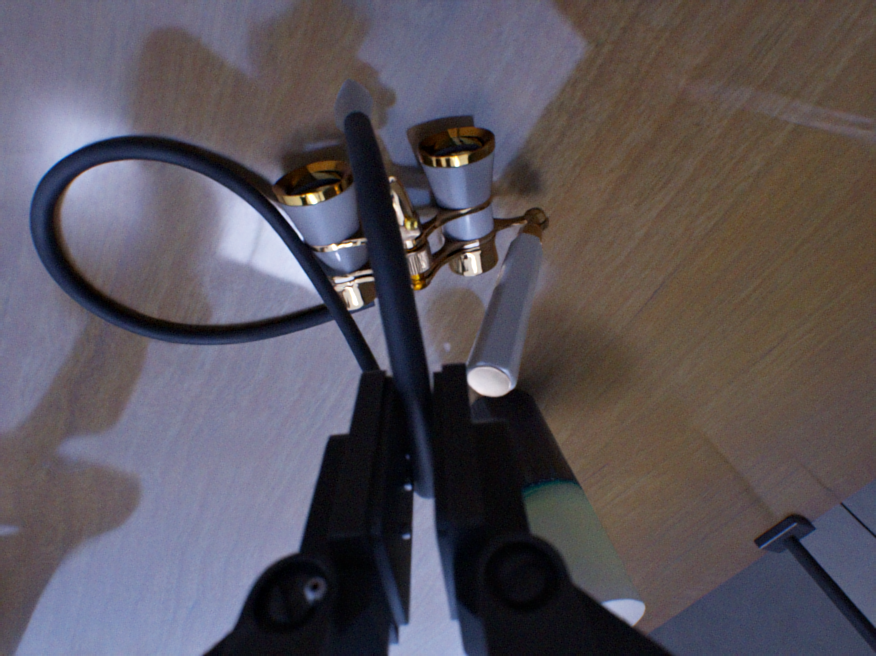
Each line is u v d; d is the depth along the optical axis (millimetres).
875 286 342
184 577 355
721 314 320
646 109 220
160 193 193
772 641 1269
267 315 238
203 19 163
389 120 197
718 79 220
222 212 203
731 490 490
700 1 197
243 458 295
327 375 271
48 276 202
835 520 765
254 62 174
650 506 468
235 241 212
